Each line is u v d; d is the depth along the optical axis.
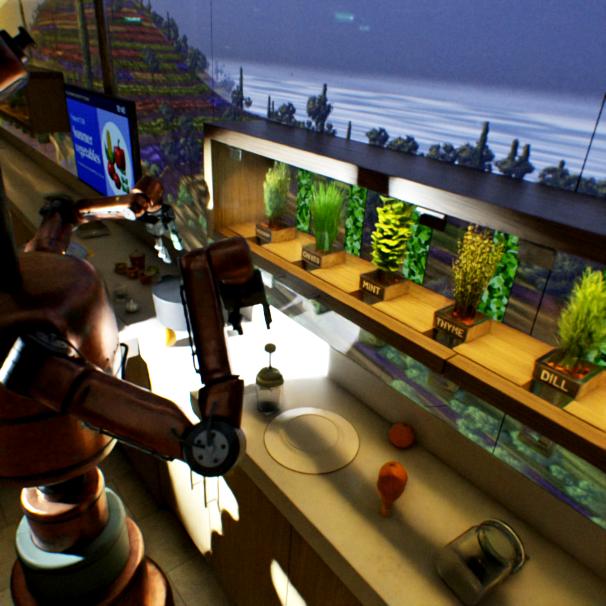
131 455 2.446
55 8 2.867
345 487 1.247
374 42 1.180
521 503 1.179
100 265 2.378
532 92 0.928
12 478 1.102
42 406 1.032
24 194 3.351
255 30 1.513
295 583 1.335
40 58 3.351
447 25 1.026
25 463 1.085
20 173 3.845
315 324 1.654
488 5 0.951
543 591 1.031
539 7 0.883
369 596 1.035
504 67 0.957
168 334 1.736
